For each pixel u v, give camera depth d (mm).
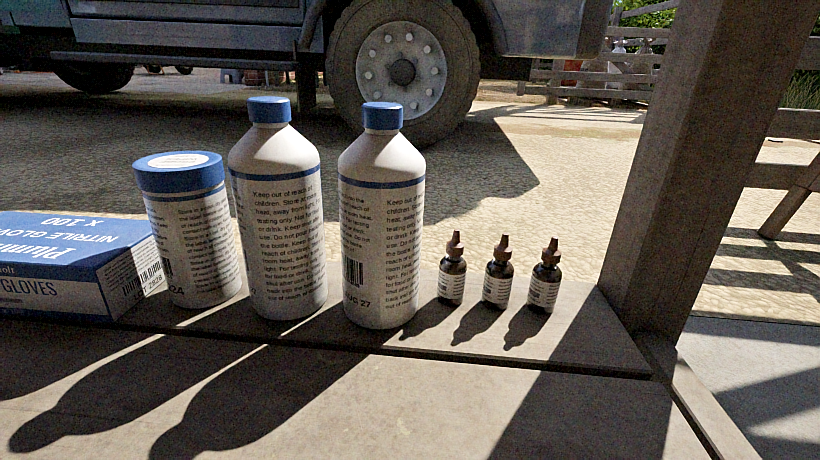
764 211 1317
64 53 1718
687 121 359
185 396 323
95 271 376
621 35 3690
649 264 422
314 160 373
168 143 1870
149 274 450
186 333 404
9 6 1766
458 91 1751
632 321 455
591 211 1251
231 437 291
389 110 336
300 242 383
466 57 1688
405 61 1757
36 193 1203
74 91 3590
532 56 1667
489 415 317
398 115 343
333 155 1785
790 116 1097
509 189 1426
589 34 1605
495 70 2107
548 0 1568
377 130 344
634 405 333
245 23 1745
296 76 1764
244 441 288
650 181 410
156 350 370
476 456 285
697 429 344
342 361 366
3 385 326
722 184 379
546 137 2400
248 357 366
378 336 401
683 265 419
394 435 298
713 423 344
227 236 427
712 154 368
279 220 364
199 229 395
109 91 3690
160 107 2888
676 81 377
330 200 1249
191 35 1750
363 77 1811
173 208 377
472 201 1293
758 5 316
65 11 1756
